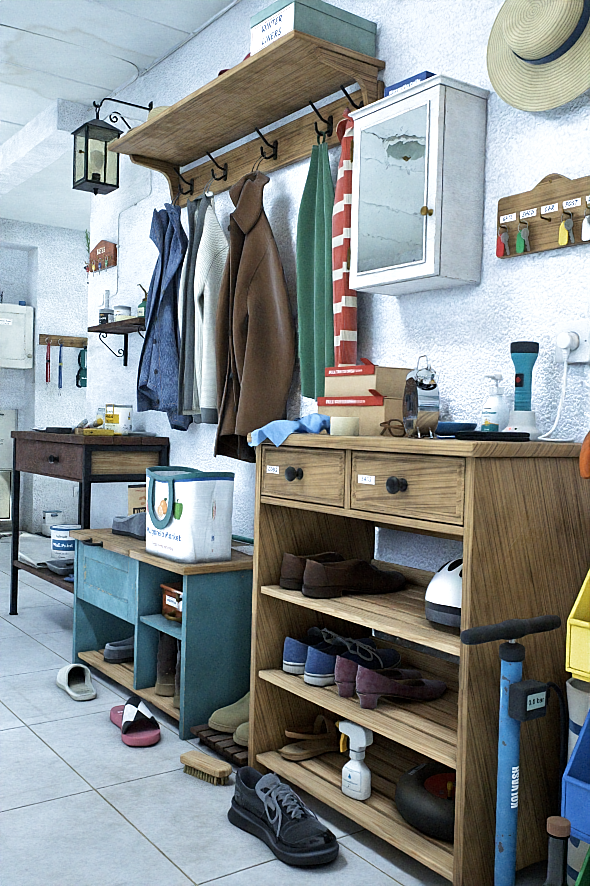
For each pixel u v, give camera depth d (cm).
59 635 345.6
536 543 161.0
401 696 184.6
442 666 206.4
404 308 223.7
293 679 201.6
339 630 222.7
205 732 229.1
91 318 397.4
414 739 164.9
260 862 171.3
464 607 152.1
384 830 171.1
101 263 382.3
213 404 282.6
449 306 210.5
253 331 256.6
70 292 659.5
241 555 255.0
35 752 224.3
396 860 173.5
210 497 239.7
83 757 221.9
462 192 196.8
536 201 186.5
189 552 237.6
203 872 166.9
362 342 237.3
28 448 363.2
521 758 160.5
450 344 210.1
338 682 188.6
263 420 255.0
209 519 240.2
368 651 203.3
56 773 211.4
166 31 318.7
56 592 430.5
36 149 420.2
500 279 197.4
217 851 175.2
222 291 259.0
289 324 253.3
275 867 169.5
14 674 291.7
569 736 158.9
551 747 165.6
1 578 463.7
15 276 657.9
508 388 195.1
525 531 159.1
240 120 272.2
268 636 209.7
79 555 299.4
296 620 214.5
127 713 237.5
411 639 164.5
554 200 182.6
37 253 645.1
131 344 361.2
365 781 184.3
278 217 271.9
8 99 393.2
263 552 208.1
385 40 230.8
